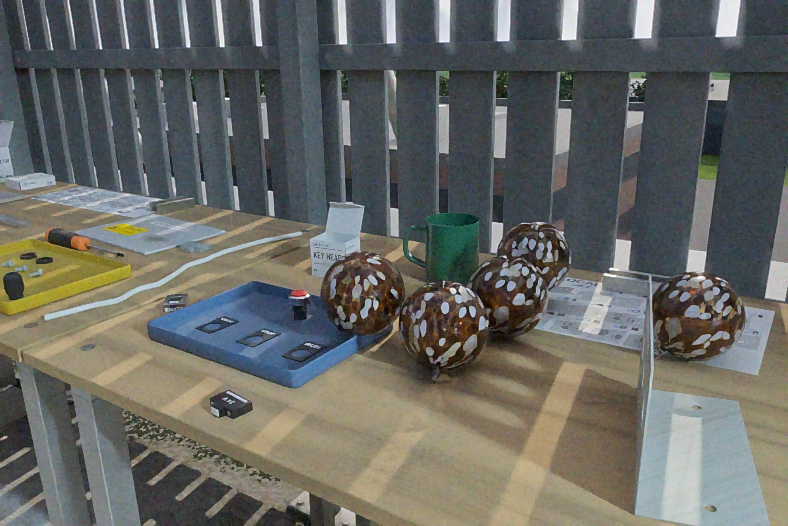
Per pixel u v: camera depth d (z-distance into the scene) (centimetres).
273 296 97.5
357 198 147.9
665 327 73.6
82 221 144.4
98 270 111.0
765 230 104.1
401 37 130.9
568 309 91.8
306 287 102.4
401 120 136.1
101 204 159.4
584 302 94.1
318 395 70.9
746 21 98.1
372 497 54.8
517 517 52.2
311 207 145.0
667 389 70.6
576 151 117.5
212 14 157.8
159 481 189.9
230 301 95.8
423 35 128.1
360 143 143.4
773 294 180.9
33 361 81.7
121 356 80.9
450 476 57.3
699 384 71.4
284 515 175.1
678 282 74.1
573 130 116.8
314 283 104.0
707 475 56.3
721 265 109.1
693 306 71.7
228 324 88.0
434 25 126.3
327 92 144.7
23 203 162.5
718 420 64.3
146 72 176.5
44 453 94.3
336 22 139.5
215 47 155.8
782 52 94.1
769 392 69.5
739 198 104.9
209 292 101.2
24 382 91.8
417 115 133.6
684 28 102.9
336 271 76.9
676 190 109.9
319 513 151.5
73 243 122.9
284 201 160.8
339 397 70.4
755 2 96.8
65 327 89.6
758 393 69.4
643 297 95.4
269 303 95.3
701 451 59.6
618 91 110.8
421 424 65.1
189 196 180.2
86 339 85.8
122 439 87.5
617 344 81.0
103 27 181.5
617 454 59.8
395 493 55.3
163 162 182.6
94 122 195.5
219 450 64.3
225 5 154.5
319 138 143.5
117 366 78.3
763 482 55.6
